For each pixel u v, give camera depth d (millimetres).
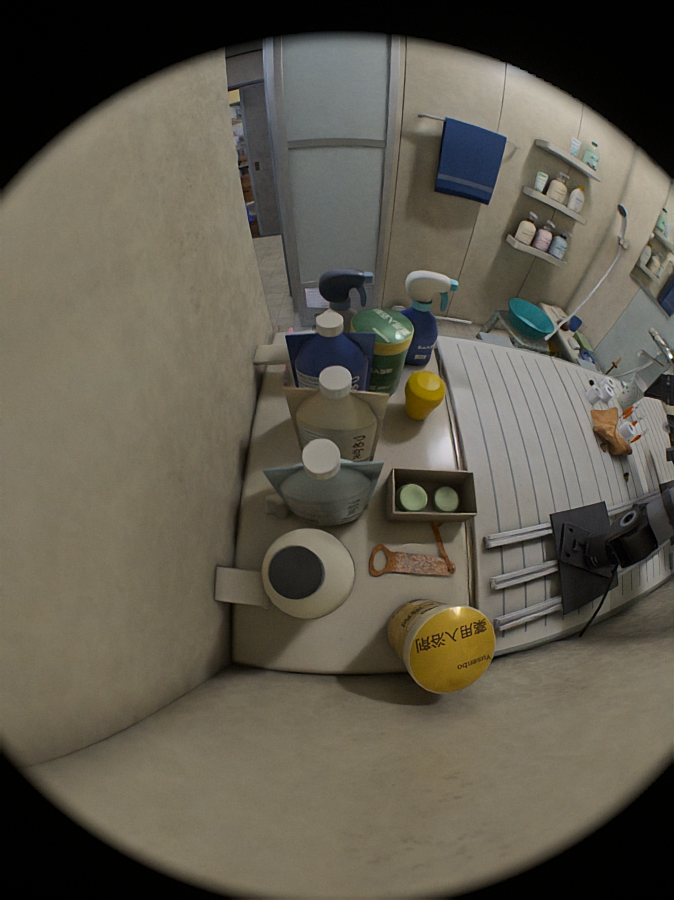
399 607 375
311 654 356
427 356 532
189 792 62
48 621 79
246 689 265
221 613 349
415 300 417
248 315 433
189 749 113
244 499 448
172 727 136
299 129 387
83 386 124
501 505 428
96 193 56
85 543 129
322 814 67
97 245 90
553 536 403
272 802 74
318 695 272
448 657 228
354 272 364
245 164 2122
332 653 357
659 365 502
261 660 349
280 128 367
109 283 120
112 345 145
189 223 187
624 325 700
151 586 202
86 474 135
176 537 256
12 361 59
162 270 178
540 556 391
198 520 308
